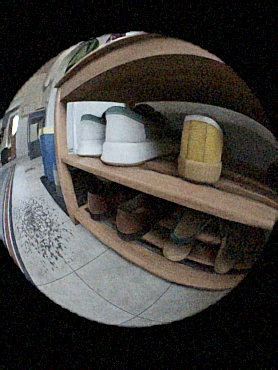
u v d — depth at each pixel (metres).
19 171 1.010
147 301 0.166
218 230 0.353
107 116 0.201
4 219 0.279
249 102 0.104
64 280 0.189
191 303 0.127
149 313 0.124
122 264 0.277
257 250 0.135
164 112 0.478
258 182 0.152
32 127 2.366
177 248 0.240
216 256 0.205
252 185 0.140
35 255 0.226
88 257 0.287
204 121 0.123
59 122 0.276
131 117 0.192
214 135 0.124
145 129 0.220
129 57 0.101
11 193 0.534
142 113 0.263
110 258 0.293
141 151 0.221
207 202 0.114
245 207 0.095
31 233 0.309
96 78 0.158
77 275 0.221
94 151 0.276
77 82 0.177
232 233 0.245
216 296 0.105
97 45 0.441
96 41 0.401
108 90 0.259
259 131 0.226
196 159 0.139
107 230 0.323
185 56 0.068
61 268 0.226
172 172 0.206
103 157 0.217
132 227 0.274
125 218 0.267
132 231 0.279
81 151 0.275
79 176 0.464
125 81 0.199
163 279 0.227
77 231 0.377
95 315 0.097
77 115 0.866
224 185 0.155
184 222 0.322
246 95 0.084
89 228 0.325
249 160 0.309
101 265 0.268
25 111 1.870
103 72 0.136
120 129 0.196
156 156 0.253
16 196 0.520
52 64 1.261
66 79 0.205
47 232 0.342
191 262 0.262
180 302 0.144
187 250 0.229
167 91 0.266
